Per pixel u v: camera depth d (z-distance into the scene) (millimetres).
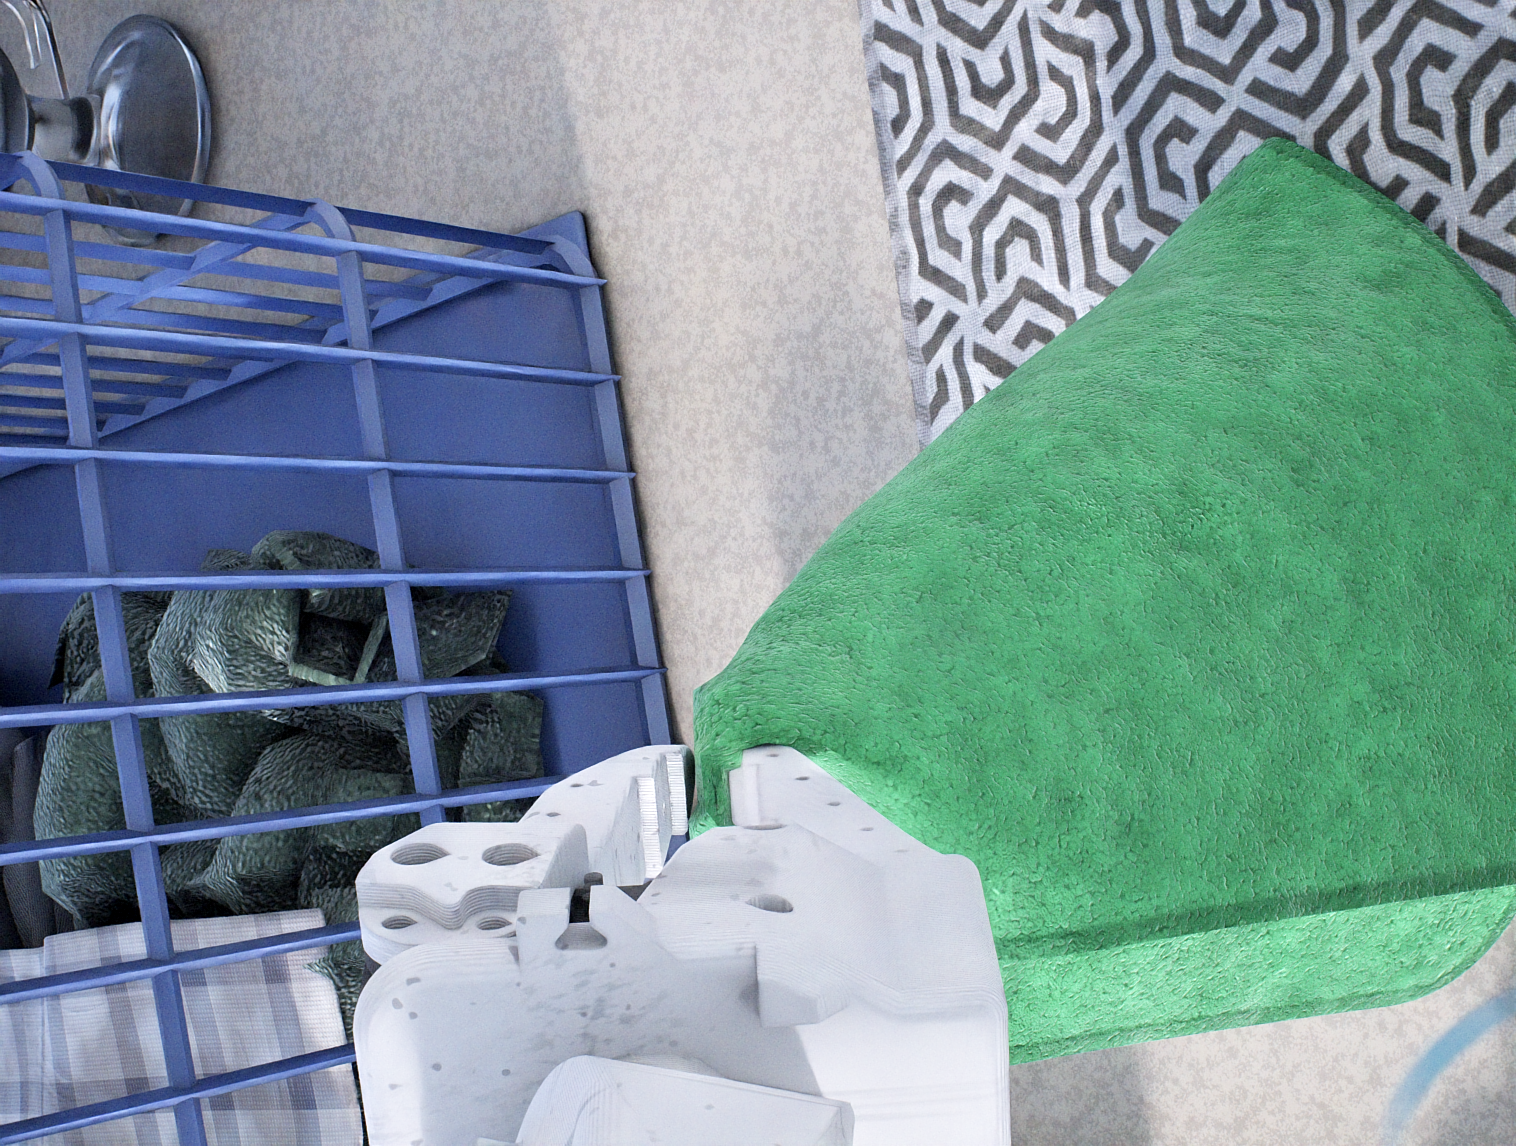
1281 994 476
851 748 366
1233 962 463
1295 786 415
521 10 716
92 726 757
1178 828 398
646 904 287
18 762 857
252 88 807
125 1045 749
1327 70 540
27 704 922
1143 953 448
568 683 670
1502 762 446
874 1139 286
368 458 635
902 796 368
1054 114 591
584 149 702
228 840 726
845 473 645
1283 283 496
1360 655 433
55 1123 541
